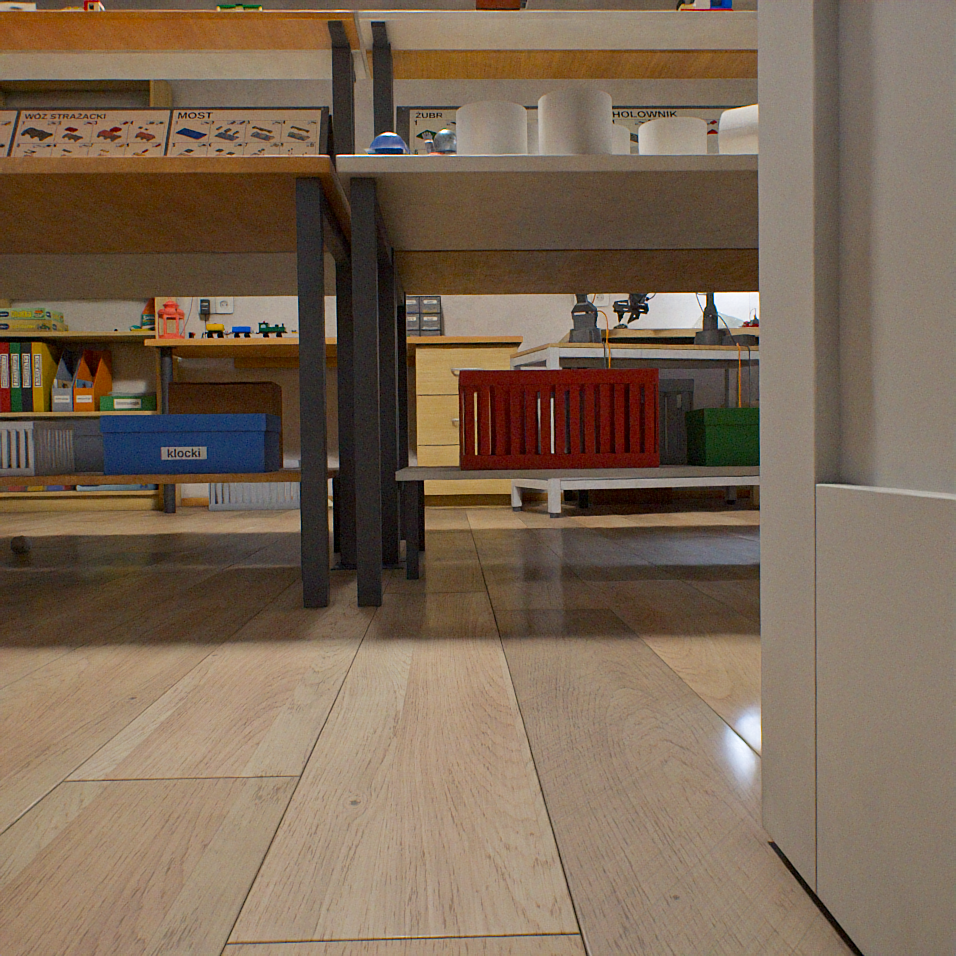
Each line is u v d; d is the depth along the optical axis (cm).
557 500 369.5
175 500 432.0
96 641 139.5
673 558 232.7
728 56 231.9
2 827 70.4
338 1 481.3
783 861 62.9
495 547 264.0
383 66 221.6
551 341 489.3
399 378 286.9
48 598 181.6
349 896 58.8
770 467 63.6
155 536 312.4
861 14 51.7
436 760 84.3
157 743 90.2
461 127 173.5
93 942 53.7
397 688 109.9
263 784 78.9
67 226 198.3
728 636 137.2
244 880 61.3
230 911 57.2
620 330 423.2
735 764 82.1
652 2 486.1
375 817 71.4
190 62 231.3
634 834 67.6
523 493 489.7
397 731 93.1
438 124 221.8
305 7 480.9
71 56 226.9
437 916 56.1
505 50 228.3
